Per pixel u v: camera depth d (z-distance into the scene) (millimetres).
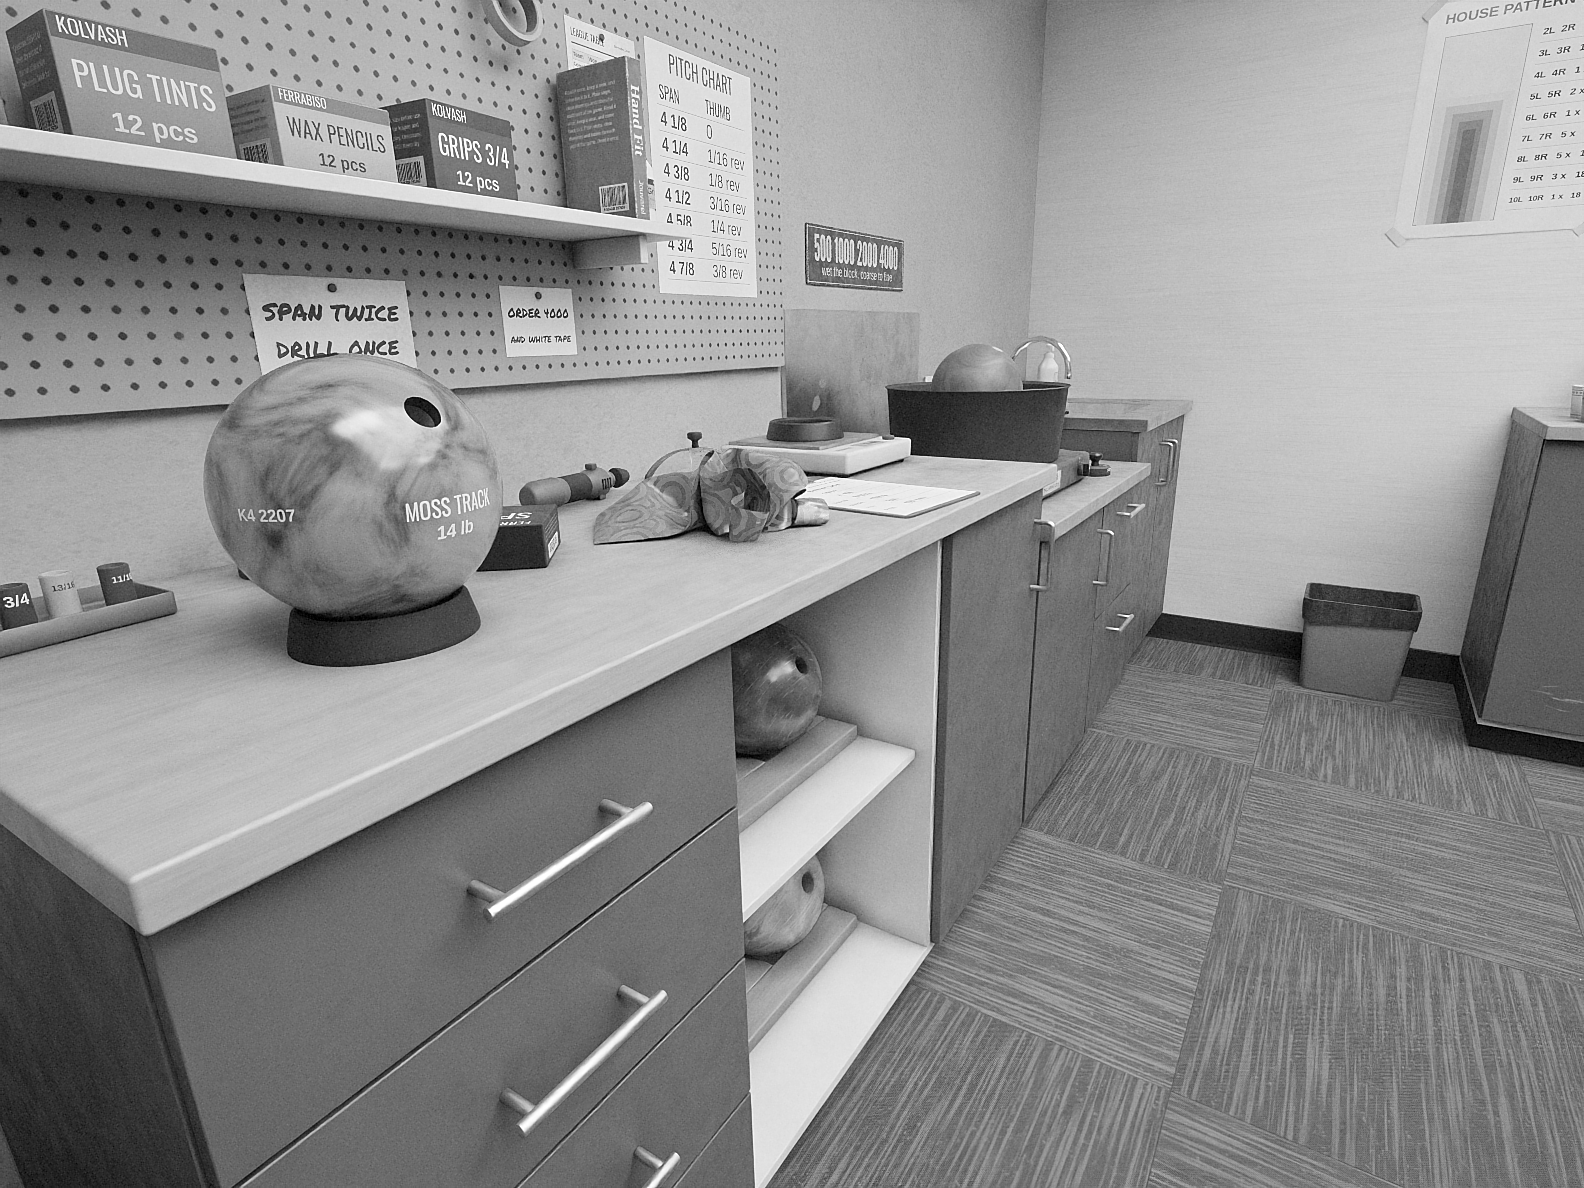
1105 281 3068
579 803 682
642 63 1404
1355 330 2712
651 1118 828
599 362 1417
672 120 1480
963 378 1941
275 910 485
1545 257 2432
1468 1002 1490
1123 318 3067
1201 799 2150
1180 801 2143
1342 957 1602
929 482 1438
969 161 2587
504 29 1137
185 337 914
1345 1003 1493
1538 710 2232
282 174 823
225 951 465
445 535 650
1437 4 2417
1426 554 2762
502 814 616
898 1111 1303
